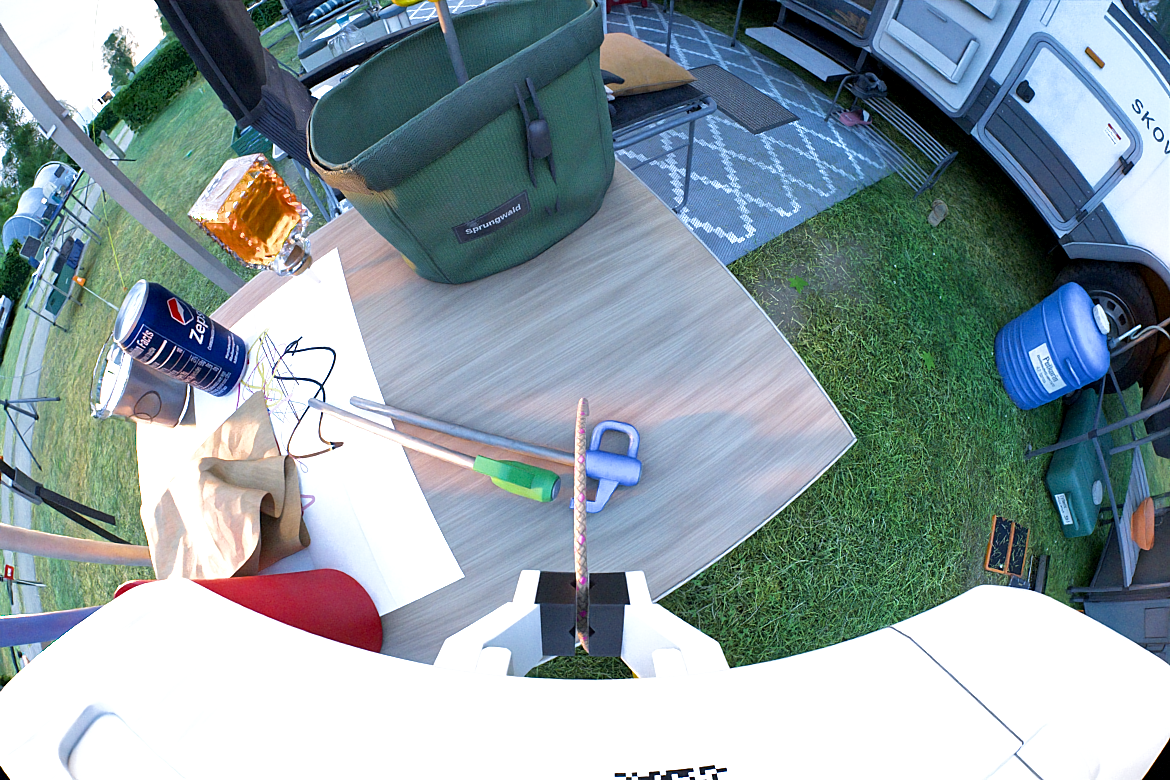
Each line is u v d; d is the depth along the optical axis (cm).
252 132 149.8
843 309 104.8
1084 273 62.9
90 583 75.4
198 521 18.8
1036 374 73.0
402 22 83.2
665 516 21.1
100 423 109.6
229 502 17.3
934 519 79.6
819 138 135.6
